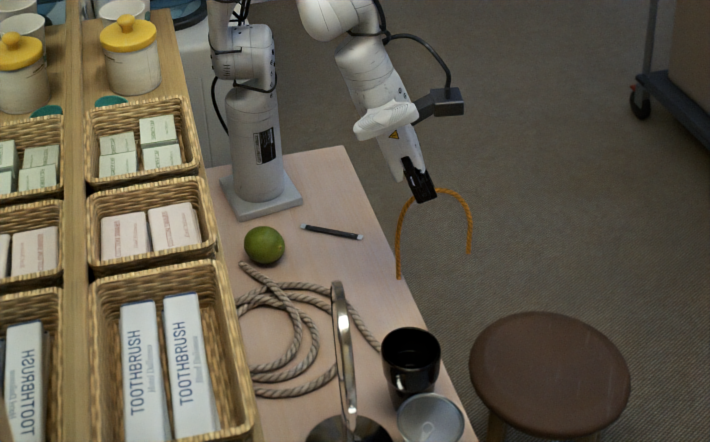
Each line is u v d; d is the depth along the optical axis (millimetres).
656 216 2826
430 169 3122
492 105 3427
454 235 2827
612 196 2925
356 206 1728
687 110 3007
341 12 1278
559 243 2758
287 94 3605
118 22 1414
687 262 2645
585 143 3179
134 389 890
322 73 3722
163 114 1313
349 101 3527
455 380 2351
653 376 2309
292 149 3285
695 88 3018
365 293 1531
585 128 3255
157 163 1205
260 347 1447
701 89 2986
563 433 1748
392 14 4116
